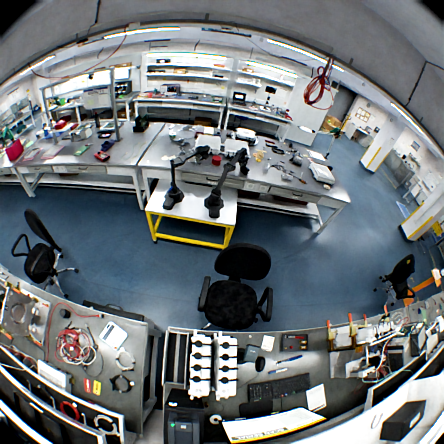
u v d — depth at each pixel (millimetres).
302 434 535
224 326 1418
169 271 2066
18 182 2225
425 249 3540
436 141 1138
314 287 2278
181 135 2308
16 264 1445
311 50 973
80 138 1999
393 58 684
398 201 4662
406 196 5282
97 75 2919
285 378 889
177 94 3570
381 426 238
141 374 779
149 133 2239
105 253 1999
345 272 2512
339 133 6379
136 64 2955
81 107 3602
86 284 1711
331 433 279
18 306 526
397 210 4239
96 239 2072
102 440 204
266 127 4617
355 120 6703
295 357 984
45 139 1921
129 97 3227
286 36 816
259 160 2234
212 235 2474
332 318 2036
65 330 751
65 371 596
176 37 2461
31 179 2144
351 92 5847
